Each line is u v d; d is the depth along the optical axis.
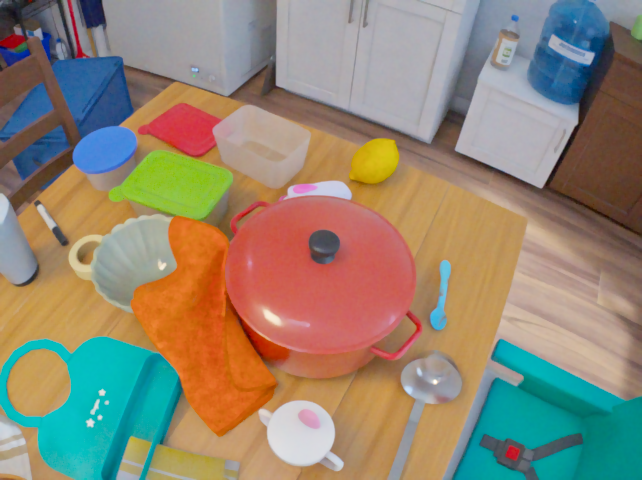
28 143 0.940
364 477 0.531
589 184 1.773
